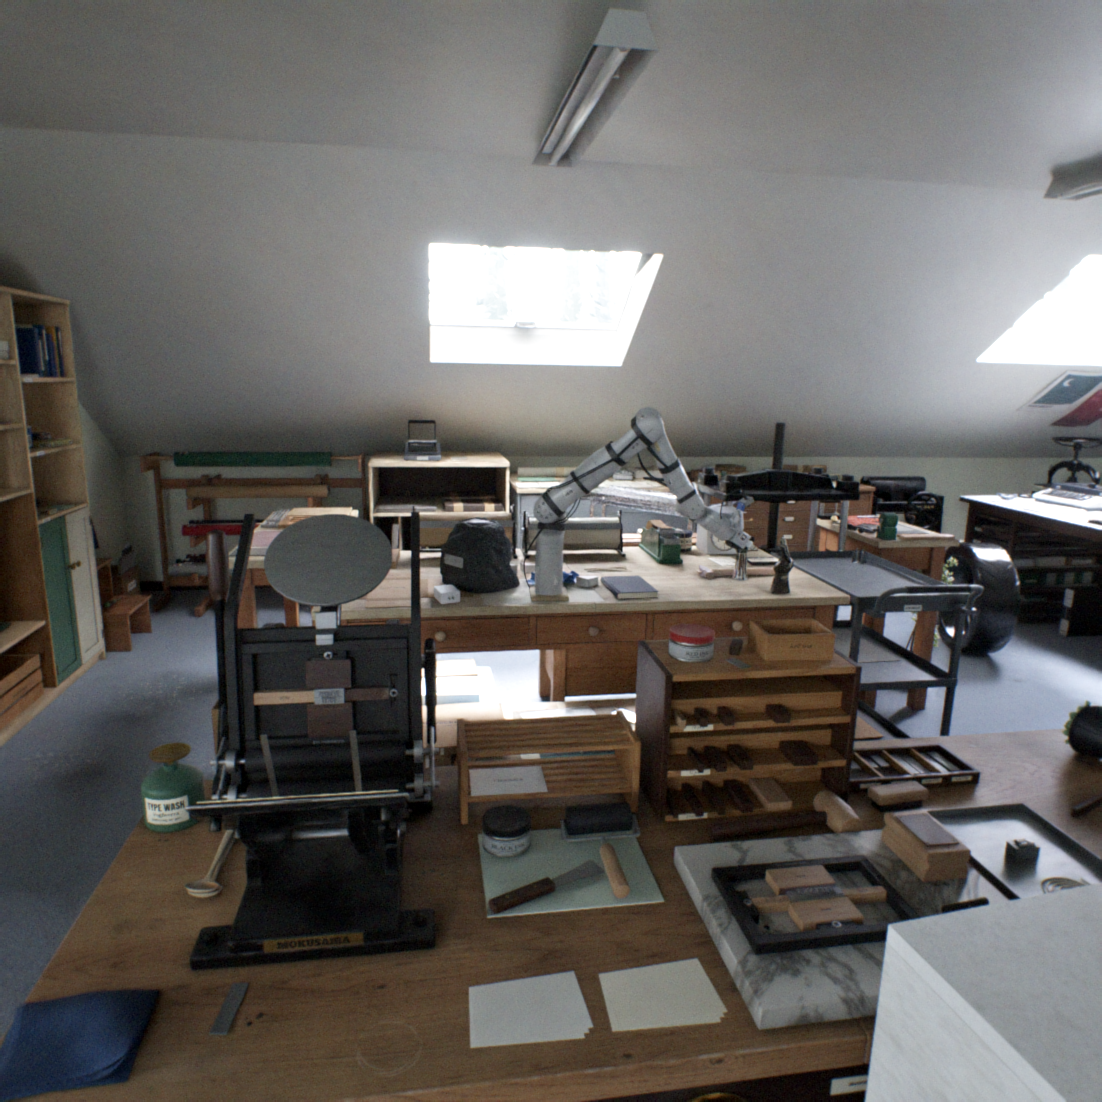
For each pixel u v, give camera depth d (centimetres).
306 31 222.2
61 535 394.2
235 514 583.5
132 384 482.8
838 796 137.1
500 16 211.2
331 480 562.9
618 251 406.3
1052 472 625.8
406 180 354.0
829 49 228.0
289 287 413.2
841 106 275.2
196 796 127.4
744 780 141.0
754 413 572.1
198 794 127.8
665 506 453.3
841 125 295.6
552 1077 83.0
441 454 561.5
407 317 443.2
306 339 454.8
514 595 265.8
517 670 440.1
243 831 89.6
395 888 106.7
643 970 97.9
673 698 131.2
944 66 238.1
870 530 386.5
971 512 562.8
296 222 372.1
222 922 105.2
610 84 251.0
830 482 390.1
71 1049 83.7
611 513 532.6
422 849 122.4
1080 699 412.0
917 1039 66.5
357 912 101.8
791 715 132.5
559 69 247.2
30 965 214.7
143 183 344.4
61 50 236.9
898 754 154.1
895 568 336.1
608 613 264.2
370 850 101.0
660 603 261.9
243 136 322.7
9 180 337.2
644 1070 84.6
